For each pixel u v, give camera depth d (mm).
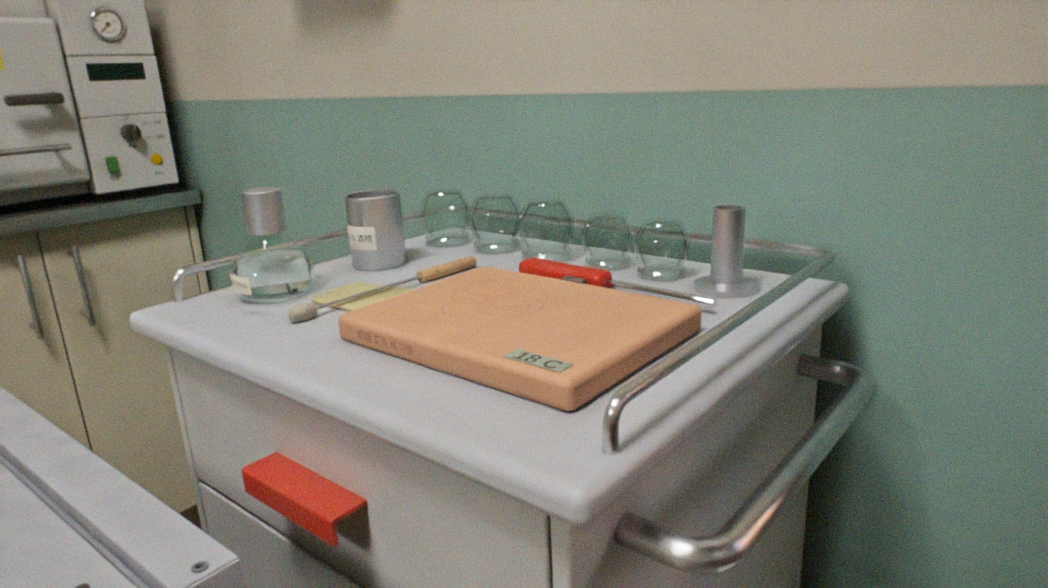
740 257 690
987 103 631
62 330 1460
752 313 548
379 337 578
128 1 1441
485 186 1043
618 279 759
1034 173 623
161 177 1544
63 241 1435
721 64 776
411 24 1057
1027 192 629
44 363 1443
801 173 750
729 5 754
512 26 941
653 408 471
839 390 784
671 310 583
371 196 869
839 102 708
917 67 660
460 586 504
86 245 1469
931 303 702
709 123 800
